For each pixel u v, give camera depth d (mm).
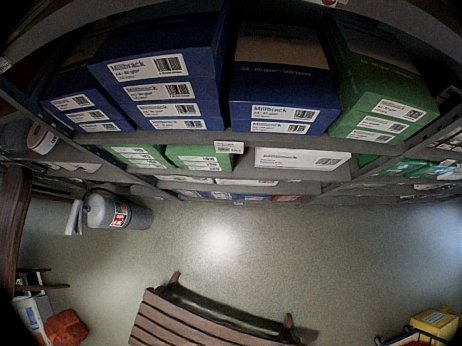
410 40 452
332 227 1346
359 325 1037
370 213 1379
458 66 442
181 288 1179
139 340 716
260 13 493
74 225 672
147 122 357
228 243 1309
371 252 1259
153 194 1317
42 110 282
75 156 564
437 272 1121
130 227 1083
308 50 347
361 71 257
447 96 277
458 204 1365
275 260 1264
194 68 225
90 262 1200
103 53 202
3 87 158
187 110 318
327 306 1122
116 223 915
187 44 196
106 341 943
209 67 224
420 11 89
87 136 388
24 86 243
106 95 274
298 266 1245
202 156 530
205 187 954
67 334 736
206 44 195
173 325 764
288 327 998
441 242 1230
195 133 386
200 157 538
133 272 1203
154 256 1259
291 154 547
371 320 1042
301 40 361
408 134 322
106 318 1031
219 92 288
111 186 1333
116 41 212
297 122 340
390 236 1298
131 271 1204
